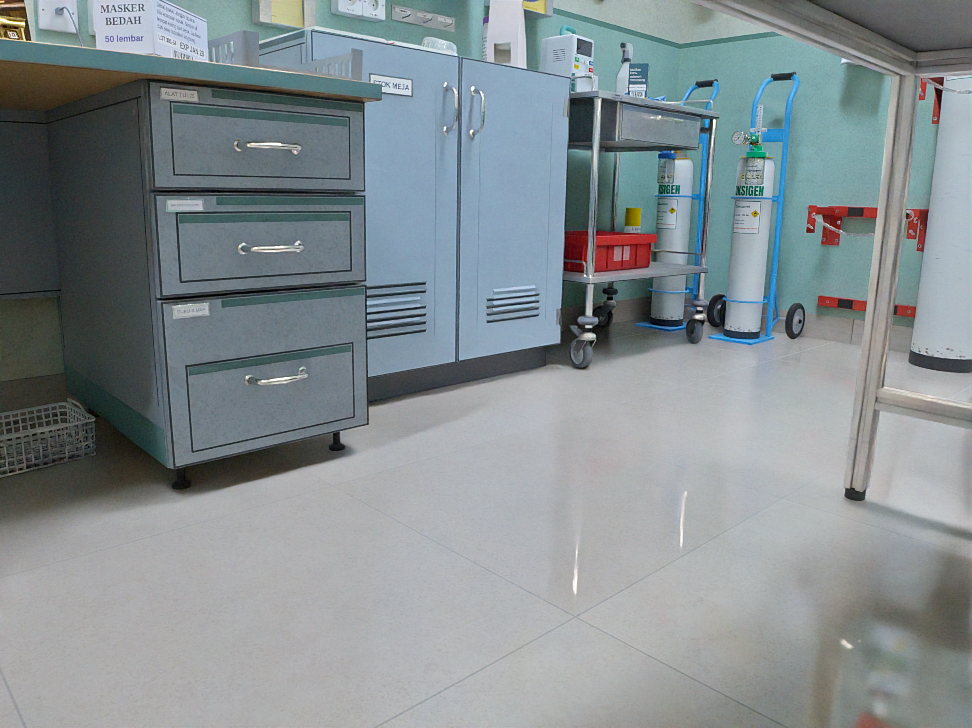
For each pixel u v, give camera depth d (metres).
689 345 2.824
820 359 2.621
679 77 3.331
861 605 1.006
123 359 1.408
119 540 1.153
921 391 2.193
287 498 1.335
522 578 1.072
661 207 3.101
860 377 1.333
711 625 0.958
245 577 1.054
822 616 0.979
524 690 0.824
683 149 2.650
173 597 0.995
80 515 1.237
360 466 1.502
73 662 0.845
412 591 1.030
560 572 1.091
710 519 1.282
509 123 2.059
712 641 0.922
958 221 2.368
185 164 1.214
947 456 1.619
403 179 1.847
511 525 1.246
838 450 1.651
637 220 2.834
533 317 2.262
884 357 1.318
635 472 1.499
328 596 1.011
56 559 1.084
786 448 1.660
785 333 3.126
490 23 2.131
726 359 2.588
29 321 1.725
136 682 0.815
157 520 1.229
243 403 1.361
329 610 0.976
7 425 1.698
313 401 1.464
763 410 1.961
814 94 2.904
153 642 0.891
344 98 1.404
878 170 2.769
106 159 1.334
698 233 3.158
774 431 1.782
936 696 0.813
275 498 1.333
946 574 1.092
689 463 1.555
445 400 1.999
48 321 1.754
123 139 1.253
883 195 1.262
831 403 2.042
